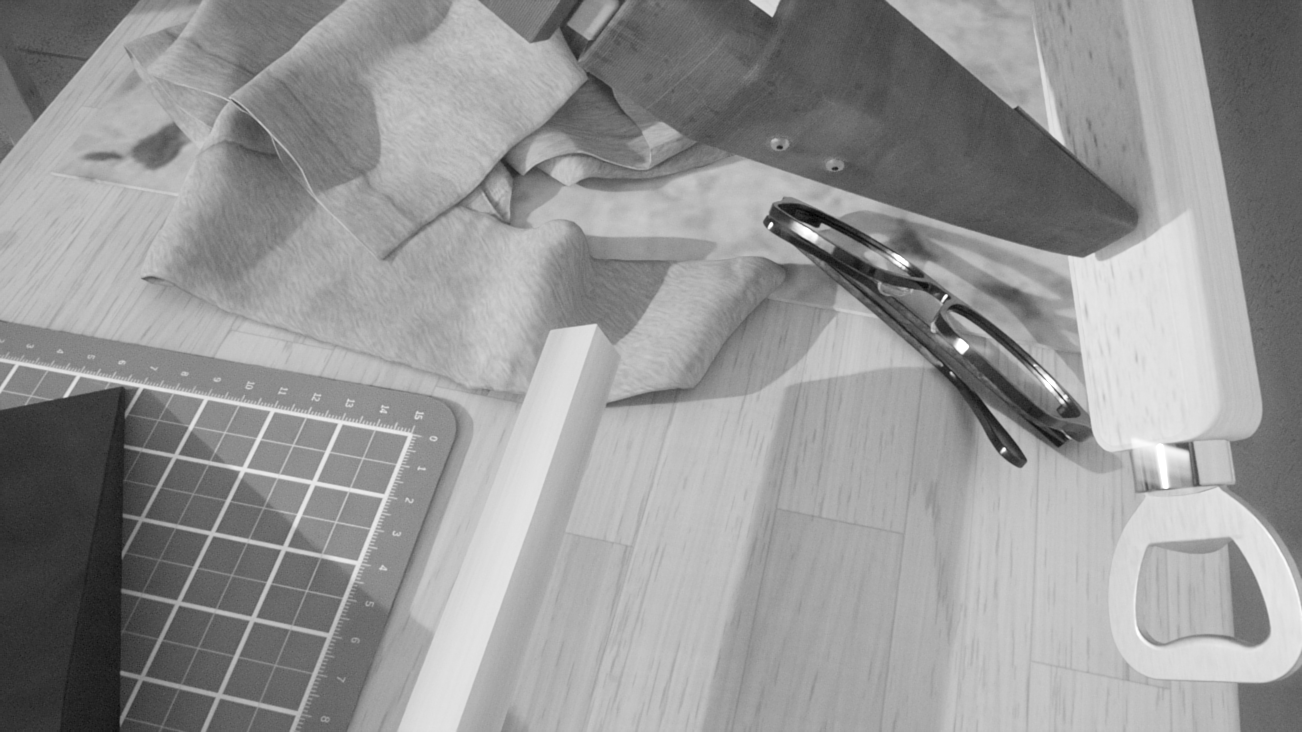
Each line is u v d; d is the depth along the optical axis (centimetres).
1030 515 37.9
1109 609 23.4
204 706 33.7
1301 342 59.2
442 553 37.1
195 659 34.6
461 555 37.0
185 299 43.9
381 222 45.2
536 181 47.6
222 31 49.4
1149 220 21.7
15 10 195.0
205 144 46.6
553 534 32.8
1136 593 22.8
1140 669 22.7
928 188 20.1
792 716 33.7
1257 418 21.4
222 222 44.3
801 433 40.0
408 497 38.1
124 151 48.9
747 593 36.2
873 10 19.1
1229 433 21.3
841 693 34.1
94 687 31.8
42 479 36.8
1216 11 84.9
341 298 43.5
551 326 41.3
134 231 46.1
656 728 33.5
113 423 38.9
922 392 41.0
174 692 33.9
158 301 43.8
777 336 42.7
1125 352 22.2
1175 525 22.1
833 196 47.0
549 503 32.9
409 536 37.2
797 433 40.0
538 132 46.9
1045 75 24.0
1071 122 23.4
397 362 41.7
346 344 42.3
